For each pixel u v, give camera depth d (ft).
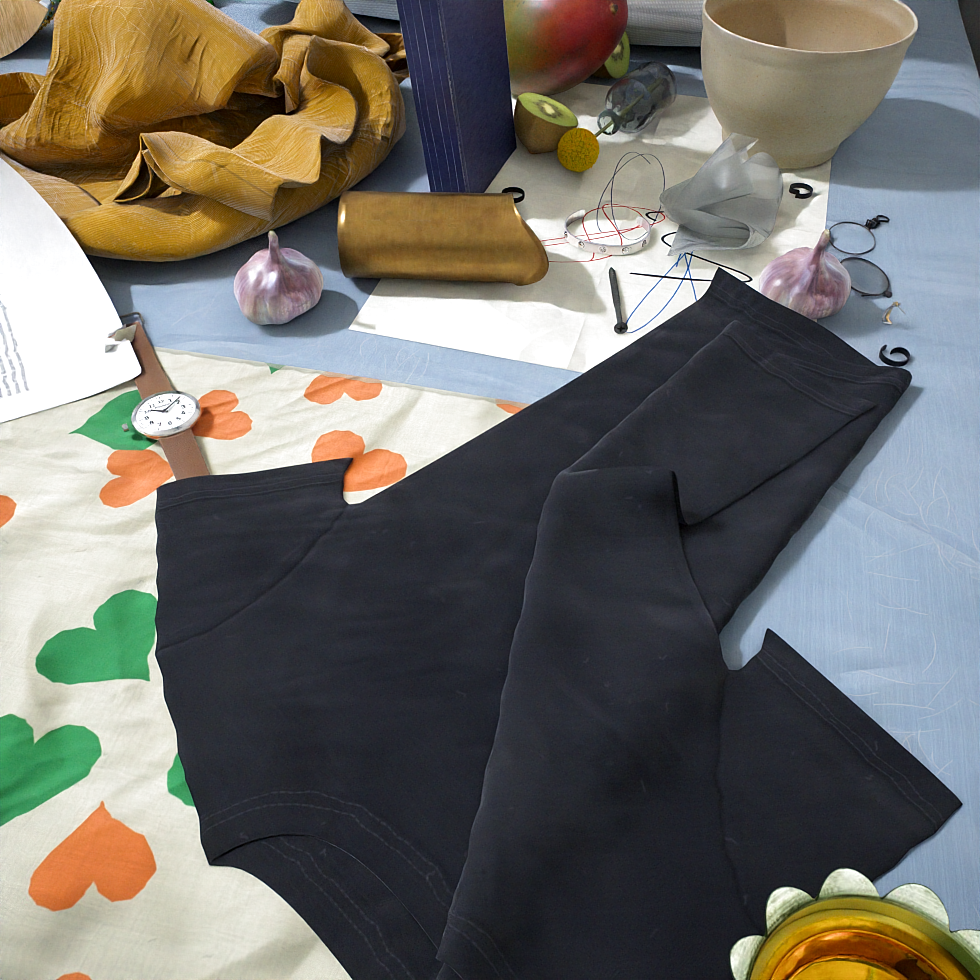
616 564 1.558
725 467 1.717
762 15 2.611
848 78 2.250
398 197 2.055
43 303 2.061
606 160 2.569
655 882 1.214
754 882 1.217
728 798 1.296
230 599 1.529
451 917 1.142
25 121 2.349
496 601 1.525
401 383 1.916
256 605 1.520
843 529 1.645
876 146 2.623
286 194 2.227
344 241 2.044
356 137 2.392
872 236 2.302
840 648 1.474
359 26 2.634
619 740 1.311
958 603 1.531
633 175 2.512
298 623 1.496
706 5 2.440
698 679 1.391
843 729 1.368
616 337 2.023
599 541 1.589
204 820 1.275
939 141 2.632
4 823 1.277
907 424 1.831
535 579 1.505
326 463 1.745
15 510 1.675
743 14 2.591
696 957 1.154
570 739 1.310
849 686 1.427
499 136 2.455
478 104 2.293
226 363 1.961
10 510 1.675
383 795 1.296
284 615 1.507
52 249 2.081
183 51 2.338
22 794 1.306
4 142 2.396
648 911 1.189
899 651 1.470
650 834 1.255
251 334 2.034
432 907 1.193
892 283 2.162
